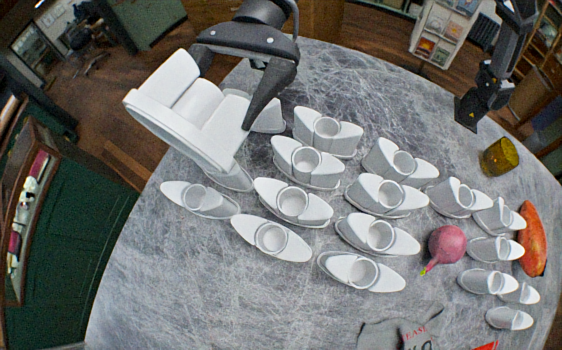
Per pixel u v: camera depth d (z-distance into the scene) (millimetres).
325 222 301
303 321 279
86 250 910
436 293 264
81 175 784
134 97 137
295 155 324
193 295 307
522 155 324
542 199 267
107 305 299
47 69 3820
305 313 284
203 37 182
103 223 1030
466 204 269
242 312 292
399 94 418
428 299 263
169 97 149
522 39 112
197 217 358
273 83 175
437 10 741
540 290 179
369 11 1992
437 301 256
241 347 268
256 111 188
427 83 427
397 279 219
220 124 174
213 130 170
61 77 2815
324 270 292
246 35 171
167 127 145
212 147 167
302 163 365
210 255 332
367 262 271
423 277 279
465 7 581
